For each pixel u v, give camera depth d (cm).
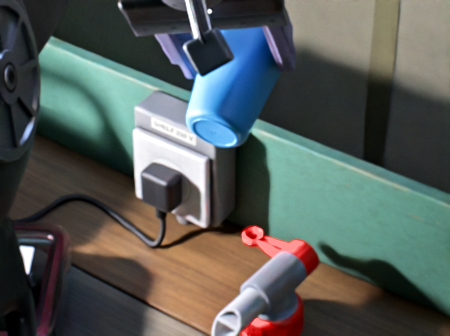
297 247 98.8
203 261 106.8
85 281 104.5
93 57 113.4
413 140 128.1
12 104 35.8
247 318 93.2
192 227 110.9
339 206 101.6
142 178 104.6
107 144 117.1
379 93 127.5
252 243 101.6
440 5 117.5
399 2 120.5
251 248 108.3
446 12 117.4
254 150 104.7
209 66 70.6
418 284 100.2
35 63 37.7
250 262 106.6
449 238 95.6
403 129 128.2
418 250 98.3
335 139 135.3
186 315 100.8
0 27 35.3
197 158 102.8
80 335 98.7
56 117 120.1
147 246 108.6
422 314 100.3
